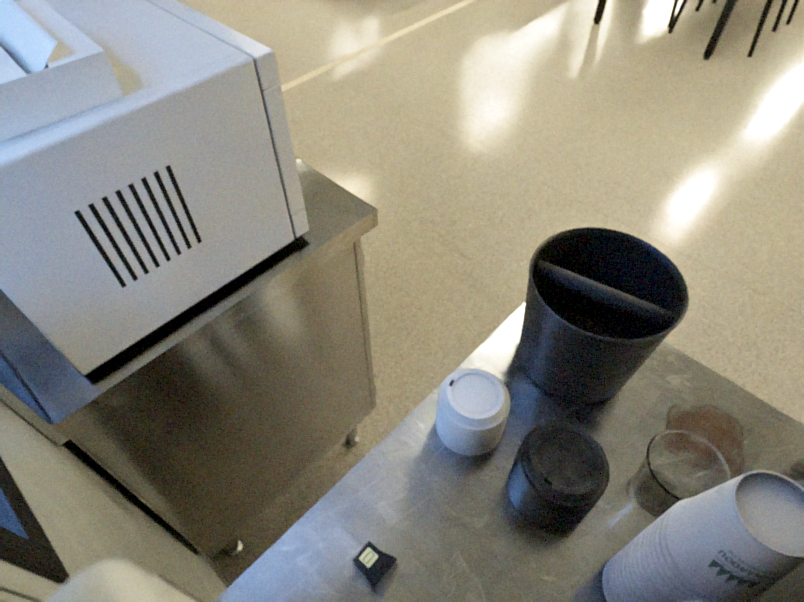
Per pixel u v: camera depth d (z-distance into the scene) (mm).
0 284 551
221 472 1052
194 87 590
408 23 3508
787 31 3381
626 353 565
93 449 758
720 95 2883
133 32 668
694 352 1803
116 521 679
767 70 3057
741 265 2063
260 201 755
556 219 2245
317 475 1538
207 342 791
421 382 1736
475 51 3242
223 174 683
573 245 669
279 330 935
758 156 2521
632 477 614
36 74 501
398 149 2584
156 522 999
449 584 544
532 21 3511
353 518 587
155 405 804
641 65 3109
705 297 1960
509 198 2337
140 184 605
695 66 3095
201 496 1046
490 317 1908
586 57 3179
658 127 2688
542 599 535
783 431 650
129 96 568
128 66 610
